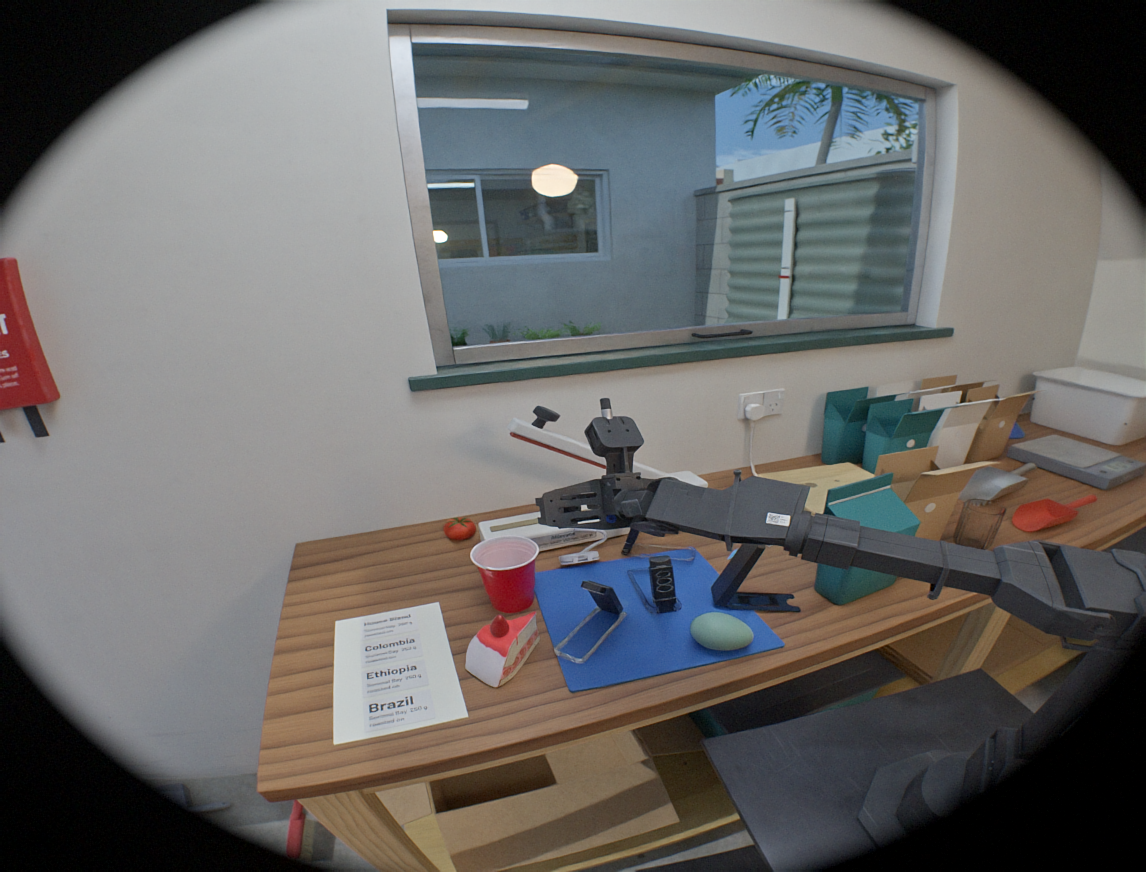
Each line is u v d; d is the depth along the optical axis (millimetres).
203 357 817
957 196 1151
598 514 534
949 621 1415
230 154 710
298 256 802
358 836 583
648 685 625
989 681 661
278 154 731
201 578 966
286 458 928
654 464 1191
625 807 859
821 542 378
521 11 738
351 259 829
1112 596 291
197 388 833
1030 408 1589
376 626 748
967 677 676
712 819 945
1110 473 1036
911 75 1004
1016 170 1179
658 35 853
